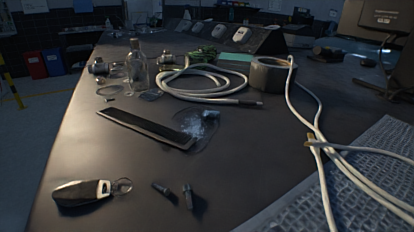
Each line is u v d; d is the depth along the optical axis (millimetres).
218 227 132
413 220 121
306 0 6000
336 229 121
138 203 147
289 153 211
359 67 700
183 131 243
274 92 368
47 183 154
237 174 181
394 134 246
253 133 245
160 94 342
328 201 143
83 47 3512
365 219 131
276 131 251
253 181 174
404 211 134
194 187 166
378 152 205
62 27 3459
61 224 123
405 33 403
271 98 350
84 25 3646
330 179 171
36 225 119
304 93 384
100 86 376
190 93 351
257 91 378
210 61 590
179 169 185
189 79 426
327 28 7201
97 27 3777
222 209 147
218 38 992
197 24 1205
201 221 136
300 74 517
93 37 3849
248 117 282
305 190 160
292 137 239
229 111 297
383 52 2494
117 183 163
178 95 327
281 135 243
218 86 392
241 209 147
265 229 128
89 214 133
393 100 382
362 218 132
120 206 143
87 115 269
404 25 398
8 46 3121
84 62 3740
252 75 388
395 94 378
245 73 475
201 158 200
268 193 161
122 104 305
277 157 204
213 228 132
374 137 238
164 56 521
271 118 282
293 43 999
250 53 754
